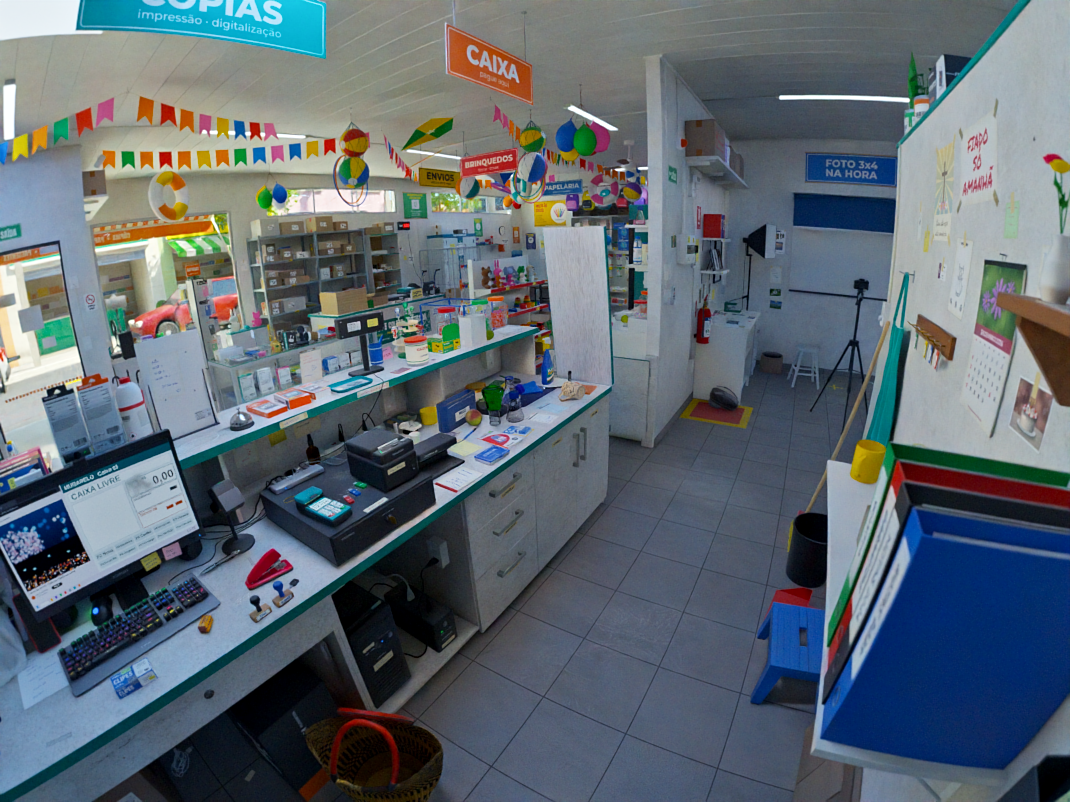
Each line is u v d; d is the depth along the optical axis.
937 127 1.050
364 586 2.012
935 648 0.353
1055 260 0.377
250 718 0.987
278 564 1.123
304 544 1.238
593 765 1.257
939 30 1.534
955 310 0.959
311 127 3.785
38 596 0.696
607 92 3.458
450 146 5.414
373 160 5.805
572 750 1.316
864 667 0.403
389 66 2.628
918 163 1.314
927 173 1.208
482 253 10.077
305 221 6.279
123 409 1.071
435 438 1.709
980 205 0.778
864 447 1.083
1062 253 0.368
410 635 1.736
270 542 1.237
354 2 1.727
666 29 2.205
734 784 1.130
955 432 0.883
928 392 1.140
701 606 1.935
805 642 1.650
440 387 2.112
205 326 4.746
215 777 1.077
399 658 1.455
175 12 0.879
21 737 0.446
